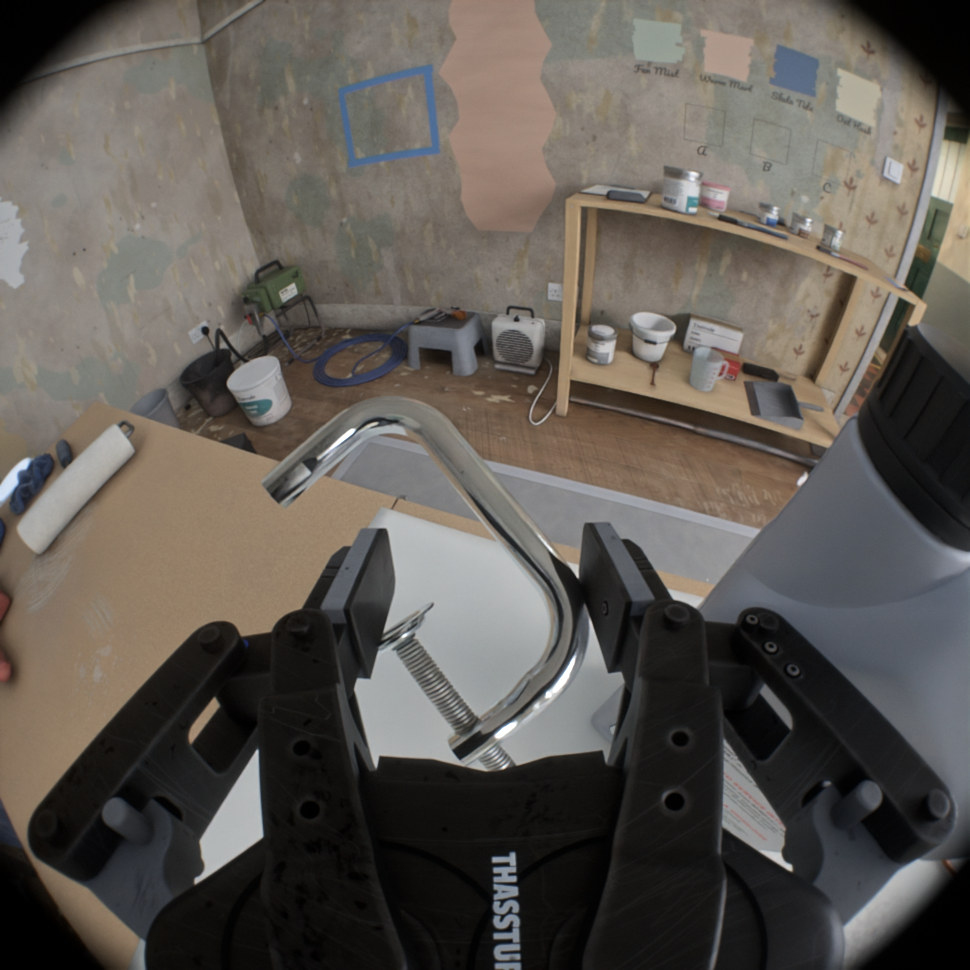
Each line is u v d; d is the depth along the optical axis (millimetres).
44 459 469
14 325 843
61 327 1087
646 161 1094
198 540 348
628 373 1412
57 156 660
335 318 2266
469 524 342
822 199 859
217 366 1624
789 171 856
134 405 1586
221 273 1894
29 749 171
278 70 1085
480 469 115
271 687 53
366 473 1431
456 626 282
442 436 116
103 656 256
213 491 394
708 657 62
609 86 912
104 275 1209
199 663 56
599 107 993
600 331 1383
